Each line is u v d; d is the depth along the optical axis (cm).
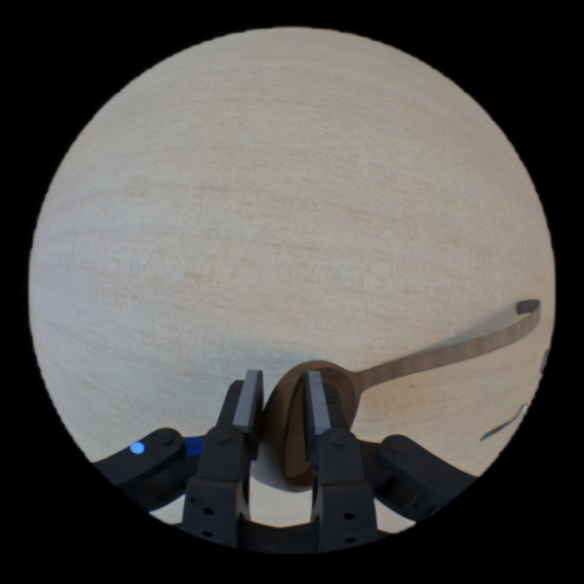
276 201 16.5
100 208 15.4
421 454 5.0
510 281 18.1
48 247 14.6
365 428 16.4
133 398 15.2
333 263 16.6
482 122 19.7
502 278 18.0
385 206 17.1
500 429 17.0
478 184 18.2
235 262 16.2
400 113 17.8
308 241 16.6
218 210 16.2
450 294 17.3
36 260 14.2
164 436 5.4
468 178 18.1
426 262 17.2
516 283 18.2
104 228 15.4
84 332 15.0
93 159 15.4
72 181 15.0
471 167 18.3
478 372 17.4
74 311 14.9
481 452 17.4
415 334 16.9
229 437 5.9
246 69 16.9
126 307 15.4
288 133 16.8
